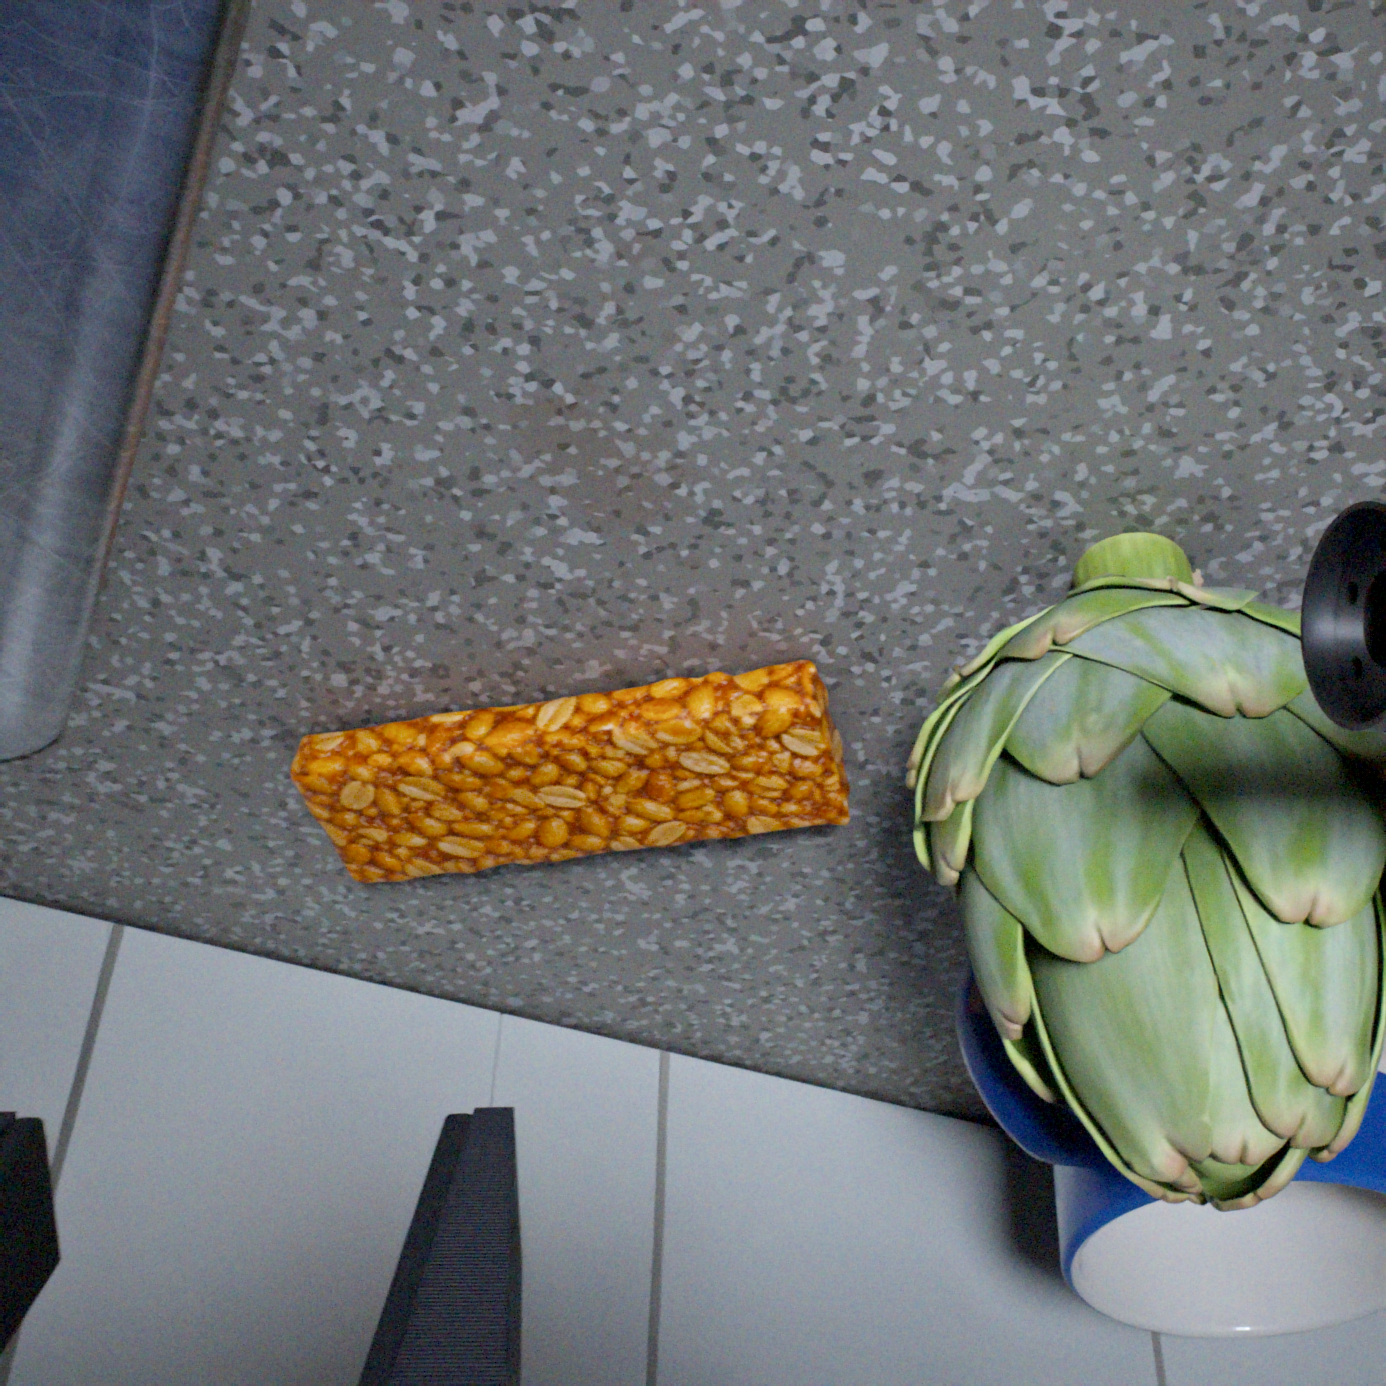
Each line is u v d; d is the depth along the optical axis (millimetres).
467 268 336
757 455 367
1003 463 367
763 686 406
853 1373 497
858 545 385
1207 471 367
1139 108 308
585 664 414
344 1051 496
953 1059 537
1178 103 308
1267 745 309
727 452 367
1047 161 316
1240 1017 296
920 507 376
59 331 346
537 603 400
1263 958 298
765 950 497
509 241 331
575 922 490
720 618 402
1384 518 192
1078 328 342
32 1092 458
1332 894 297
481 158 319
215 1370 436
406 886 480
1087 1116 321
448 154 318
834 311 341
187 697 426
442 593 399
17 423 363
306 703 427
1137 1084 303
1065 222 325
